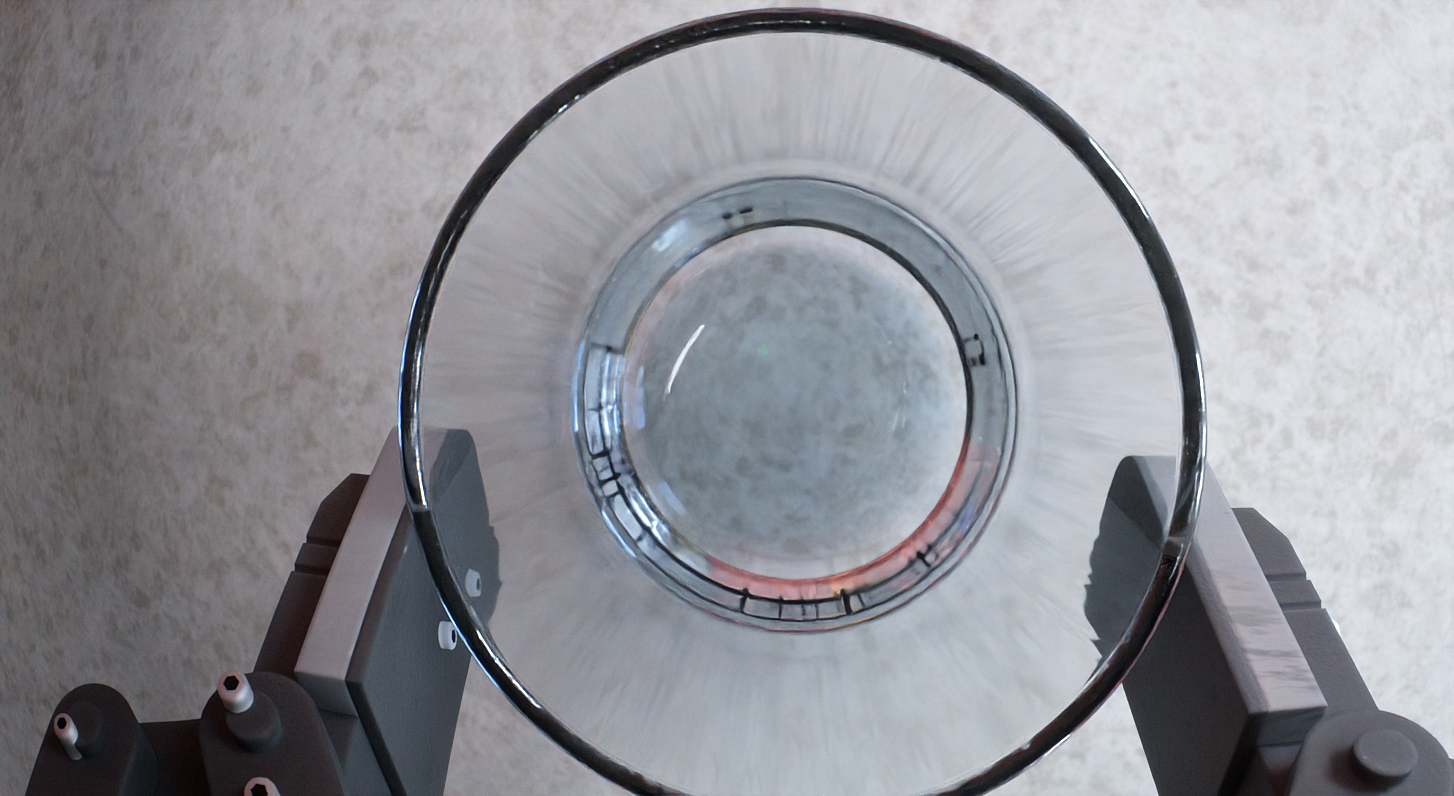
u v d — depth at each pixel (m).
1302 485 0.192
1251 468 0.189
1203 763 0.090
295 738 0.057
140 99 0.138
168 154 0.140
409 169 0.155
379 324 0.153
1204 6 0.190
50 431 0.129
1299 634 0.097
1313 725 0.085
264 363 0.147
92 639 0.130
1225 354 0.189
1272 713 0.083
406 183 0.155
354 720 0.066
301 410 0.149
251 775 0.052
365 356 0.152
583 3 0.163
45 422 0.129
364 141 0.153
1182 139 0.188
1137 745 0.183
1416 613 0.197
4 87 0.123
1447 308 0.200
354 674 0.065
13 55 0.123
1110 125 0.185
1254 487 0.190
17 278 0.126
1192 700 0.094
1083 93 0.184
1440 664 0.199
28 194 0.127
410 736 0.075
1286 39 0.193
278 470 0.147
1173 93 0.188
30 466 0.126
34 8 0.125
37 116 0.127
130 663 0.133
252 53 0.146
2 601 0.120
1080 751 0.181
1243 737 0.083
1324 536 0.193
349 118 0.152
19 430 0.126
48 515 0.128
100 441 0.134
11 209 0.125
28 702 0.120
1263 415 0.190
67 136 0.131
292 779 0.054
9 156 0.124
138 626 0.135
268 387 0.147
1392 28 0.199
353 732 0.065
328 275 0.151
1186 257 0.187
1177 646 0.098
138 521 0.136
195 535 0.141
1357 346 0.195
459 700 0.091
